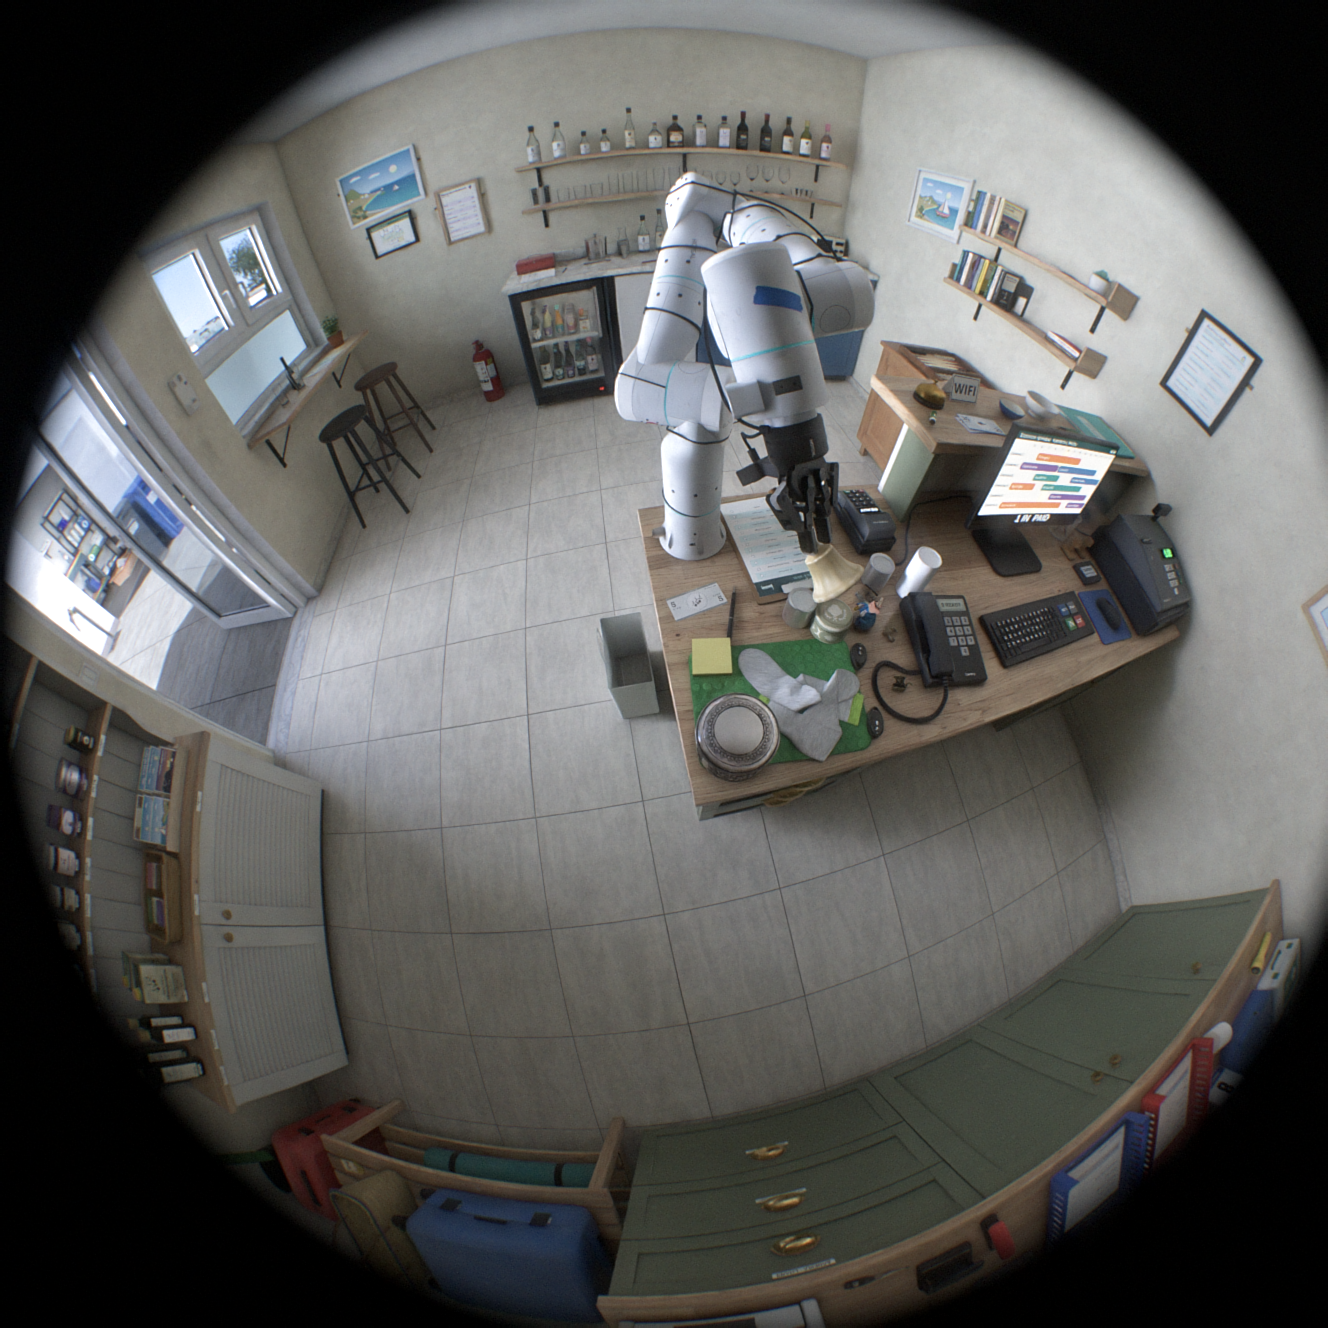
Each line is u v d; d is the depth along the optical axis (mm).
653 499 2082
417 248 1576
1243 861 505
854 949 1158
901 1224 244
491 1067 926
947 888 1232
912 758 1468
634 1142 816
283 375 1421
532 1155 664
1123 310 650
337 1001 944
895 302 1919
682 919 1225
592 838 1347
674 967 1148
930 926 1173
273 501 1442
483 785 1420
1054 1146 249
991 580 932
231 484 1122
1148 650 839
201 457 900
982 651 835
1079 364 903
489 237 1704
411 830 1324
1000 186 805
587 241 1811
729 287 320
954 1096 604
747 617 870
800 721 755
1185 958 483
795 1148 613
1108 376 884
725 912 1236
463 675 1626
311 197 870
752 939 1191
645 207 1782
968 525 853
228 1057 331
